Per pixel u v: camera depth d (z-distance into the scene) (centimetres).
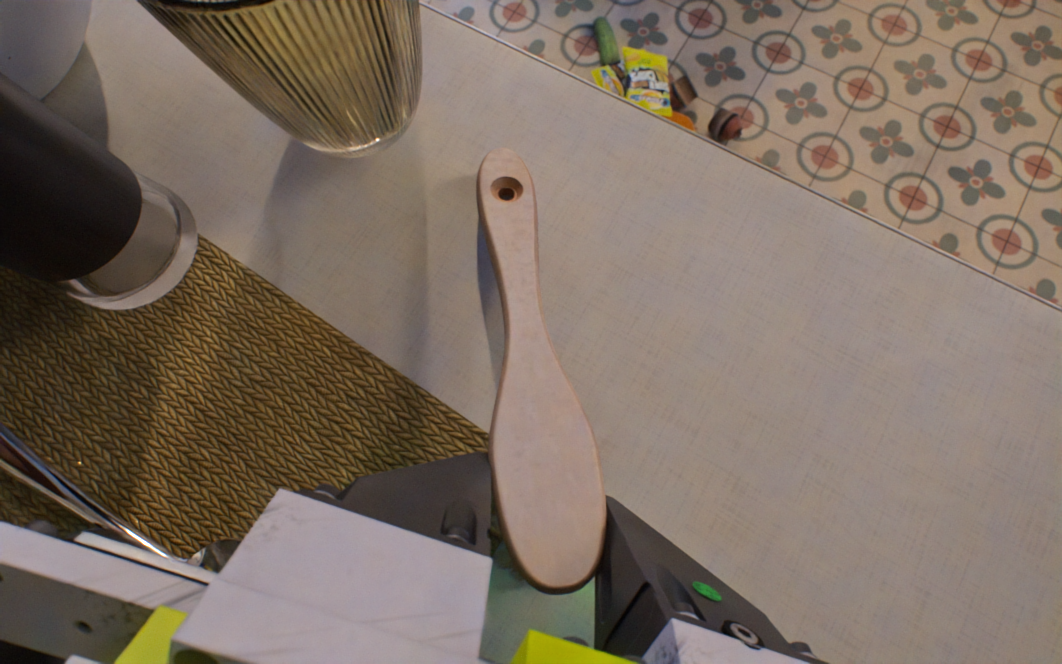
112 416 20.3
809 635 17.8
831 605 18.0
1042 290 109.4
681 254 21.3
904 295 20.6
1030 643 17.5
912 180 116.5
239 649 7.4
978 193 115.2
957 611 17.9
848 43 125.7
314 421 20.0
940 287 20.6
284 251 22.0
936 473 18.9
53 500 18.8
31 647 9.1
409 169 22.8
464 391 20.3
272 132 23.5
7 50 18.7
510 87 23.6
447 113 23.4
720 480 19.2
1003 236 112.6
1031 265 110.8
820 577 18.3
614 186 22.2
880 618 17.9
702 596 12.4
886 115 120.6
